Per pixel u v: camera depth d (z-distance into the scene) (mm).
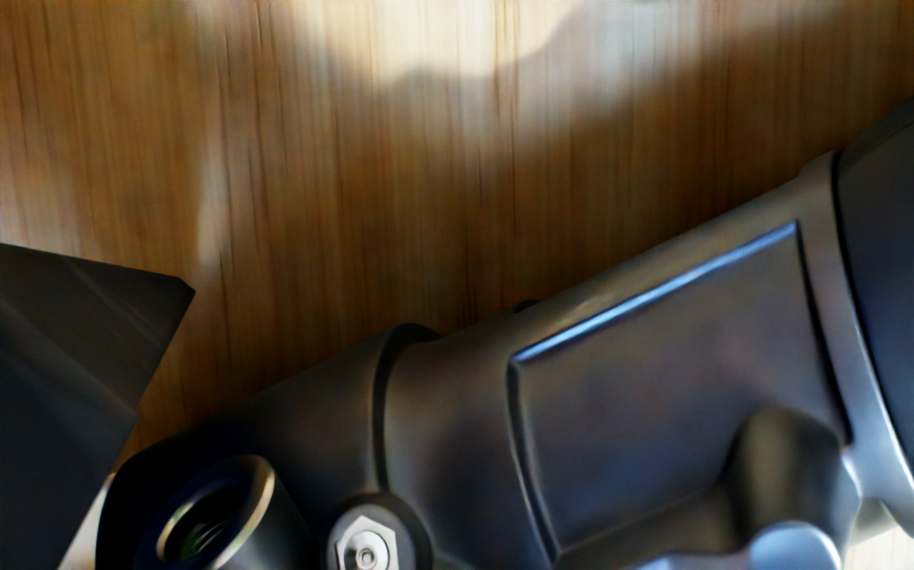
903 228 113
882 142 117
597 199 135
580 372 123
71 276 117
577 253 137
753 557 112
